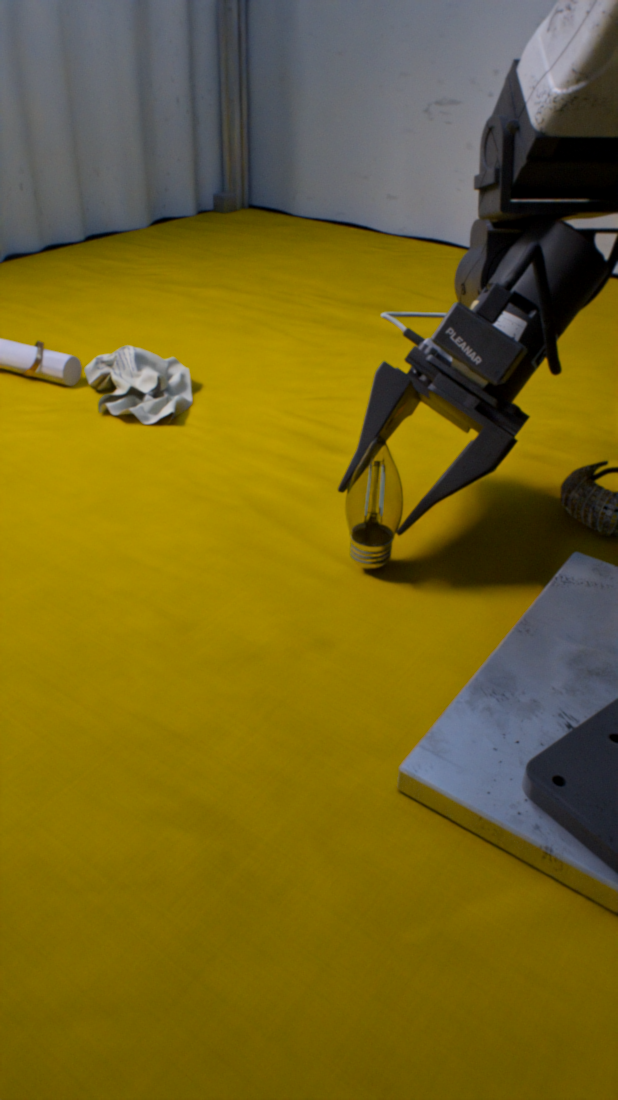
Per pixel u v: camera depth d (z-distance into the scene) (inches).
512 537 21.15
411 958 11.79
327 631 17.84
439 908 12.45
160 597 18.69
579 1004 11.29
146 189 47.31
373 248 45.23
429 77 43.06
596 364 31.48
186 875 12.81
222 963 11.66
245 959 11.71
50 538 20.58
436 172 45.47
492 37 40.28
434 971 11.63
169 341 32.38
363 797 14.16
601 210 18.75
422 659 17.16
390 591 19.09
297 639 17.59
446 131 44.09
